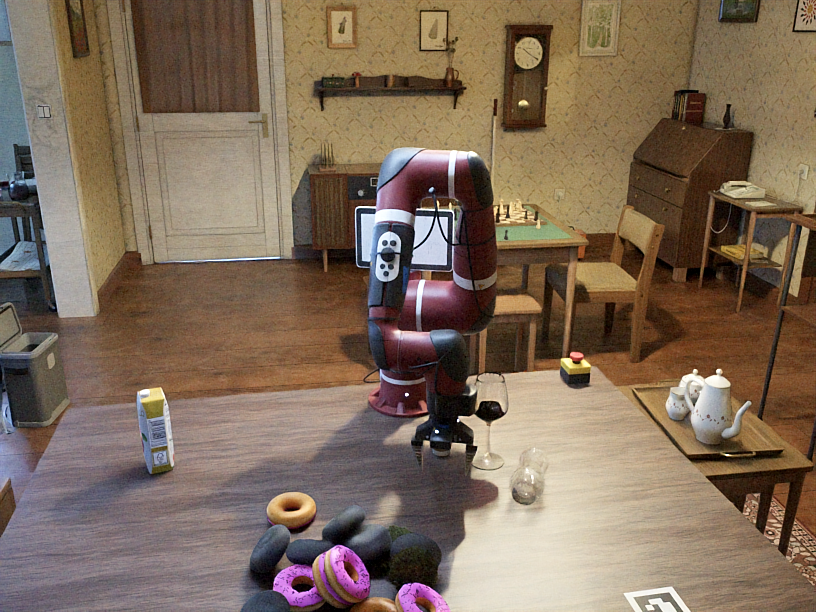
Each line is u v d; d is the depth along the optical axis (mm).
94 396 3715
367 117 5667
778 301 4877
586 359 4152
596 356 4190
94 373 3962
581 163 6051
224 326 4591
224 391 3771
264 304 4958
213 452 1878
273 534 1445
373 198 5423
